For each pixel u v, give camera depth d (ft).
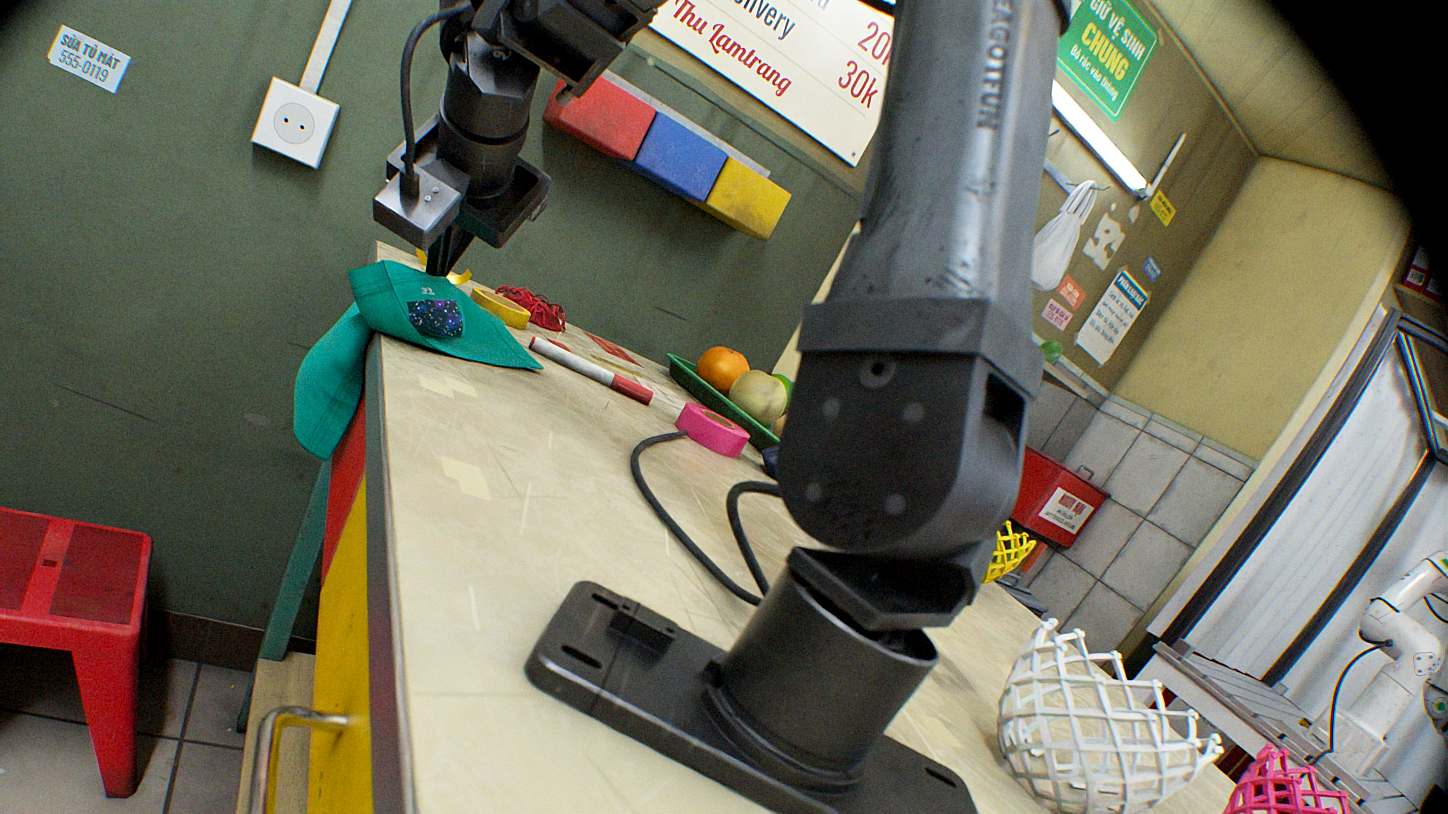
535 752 0.688
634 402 2.473
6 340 2.939
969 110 0.683
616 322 3.847
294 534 3.889
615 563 1.176
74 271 2.908
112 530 3.297
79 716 3.362
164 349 3.206
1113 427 7.948
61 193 2.735
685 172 3.212
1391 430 4.543
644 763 0.752
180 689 3.848
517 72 1.387
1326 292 6.207
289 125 2.829
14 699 3.231
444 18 1.299
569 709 0.773
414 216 1.491
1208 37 5.649
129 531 3.355
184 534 3.687
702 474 2.017
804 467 0.784
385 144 3.077
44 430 3.191
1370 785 3.553
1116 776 1.029
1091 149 6.311
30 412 3.129
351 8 2.755
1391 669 3.504
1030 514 7.540
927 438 0.692
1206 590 4.319
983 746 1.236
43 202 2.725
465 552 0.969
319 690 1.263
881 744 0.971
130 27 2.511
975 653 1.737
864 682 0.745
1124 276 7.272
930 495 0.686
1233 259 7.112
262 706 3.348
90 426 3.259
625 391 2.489
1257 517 4.130
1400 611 3.608
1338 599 5.431
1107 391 8.038
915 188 0.718
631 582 1.140
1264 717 3.941
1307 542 4.903
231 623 4.029
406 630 0.758
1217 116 6.575
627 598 0.923
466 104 1.429
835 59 3.444
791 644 0.769
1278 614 5.373
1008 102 0.676
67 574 2.909
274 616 3.519
